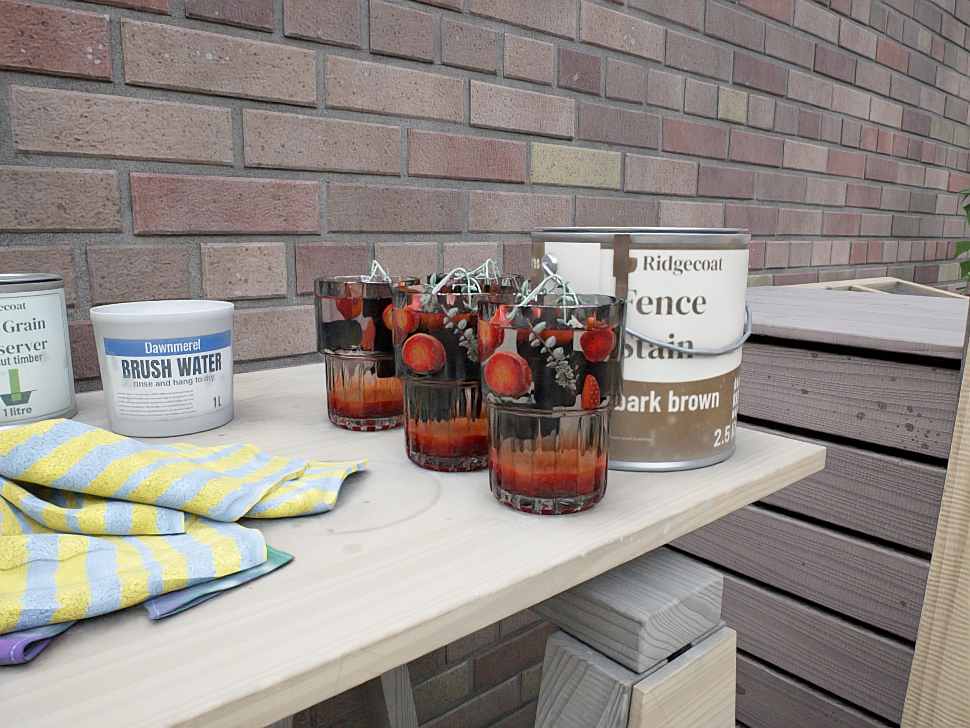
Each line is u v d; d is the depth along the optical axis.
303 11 0.802
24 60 0.638
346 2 0.835
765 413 0.891
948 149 2.213
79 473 0.333
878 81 1.804
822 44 1.597
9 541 0.293
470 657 1.140
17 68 0.636
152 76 0.710
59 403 0.574
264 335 0.830
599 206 1.178
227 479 0.373
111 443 0.351
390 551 0.348
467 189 0.998
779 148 1.527
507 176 1.037
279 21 0.791
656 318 0.447
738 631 0.958
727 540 0.955
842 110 1.700
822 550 0.853
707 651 0.442
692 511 0.411
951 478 0.519
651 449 0.463
